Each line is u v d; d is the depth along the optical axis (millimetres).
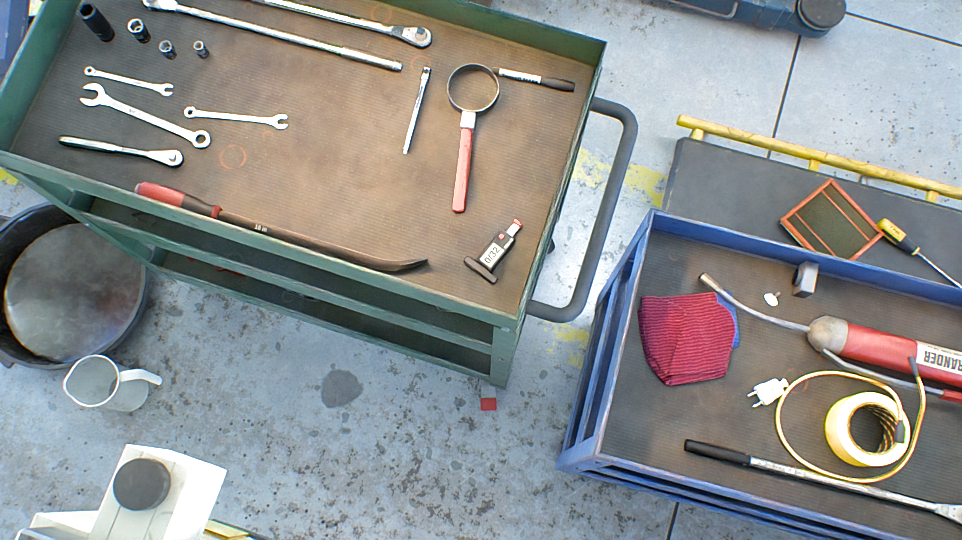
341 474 2098
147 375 2005
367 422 2129
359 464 2104
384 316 1576
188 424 2128
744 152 2163
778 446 1406
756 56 2369
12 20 1934
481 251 1335
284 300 2035
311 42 1405
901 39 2382
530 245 1338
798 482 1392
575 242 2241
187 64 1412
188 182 1363
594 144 2307
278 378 2155
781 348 1445
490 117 1390
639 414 1419
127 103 1395
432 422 2129
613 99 2338
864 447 1406
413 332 2017
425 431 2123
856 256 2048
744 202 2117
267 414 2133
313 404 2139
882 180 2282
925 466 1398
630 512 2077
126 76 1407
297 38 1407
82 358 1965
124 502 924
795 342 1448
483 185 1361
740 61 2365
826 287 1470
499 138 1381
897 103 2335
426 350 2007
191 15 1425
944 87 2347
